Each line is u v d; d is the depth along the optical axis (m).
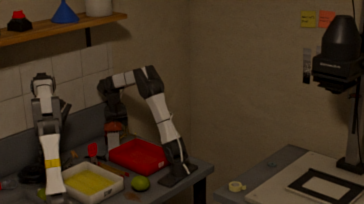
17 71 2.134
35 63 2.189
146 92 2.111
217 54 2.817
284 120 2.651
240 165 2.931
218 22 2.753
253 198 2.147
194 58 2.934
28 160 2.252
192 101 3.037
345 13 2.287
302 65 2.496
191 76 2.987
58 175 1.760
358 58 1.974
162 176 2.166
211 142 3.028
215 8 2.741
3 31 1.991
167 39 2.778
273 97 2.656
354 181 2.268
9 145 2.165
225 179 3.037
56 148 1.771
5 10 2.042
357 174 2.325
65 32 2.275
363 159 2.425
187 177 2.155
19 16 1.975
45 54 2.223
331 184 2.222
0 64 2.077
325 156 2.487
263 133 2.762
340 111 2.433
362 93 2.217
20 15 1.980
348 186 2.200
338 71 1.951
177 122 2.999
